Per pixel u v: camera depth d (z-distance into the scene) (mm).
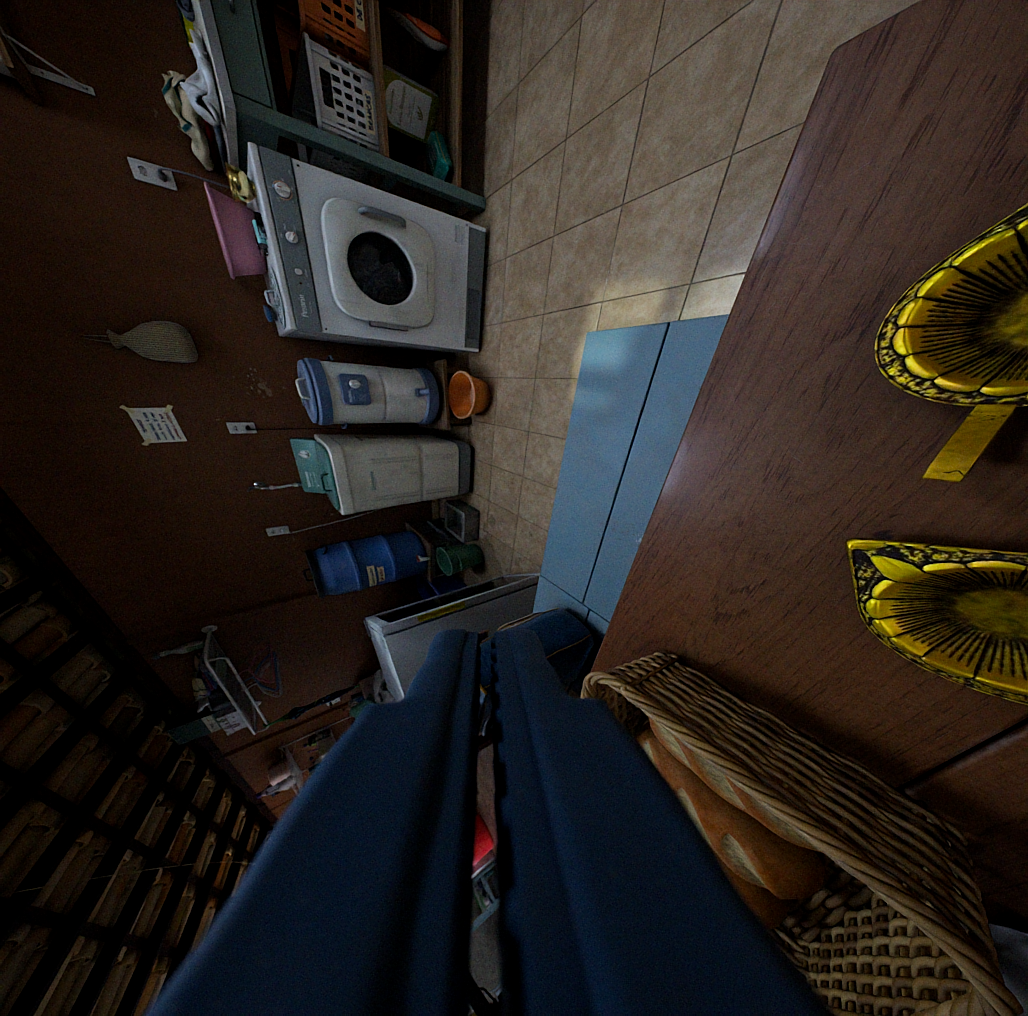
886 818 168
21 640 1682
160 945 2144
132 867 2134
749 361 196
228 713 2376
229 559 2065
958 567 136
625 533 682
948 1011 133
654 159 864
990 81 119
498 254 1423
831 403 172
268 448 1882
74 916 1705
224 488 1864
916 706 175
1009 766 155
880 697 186
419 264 1320
